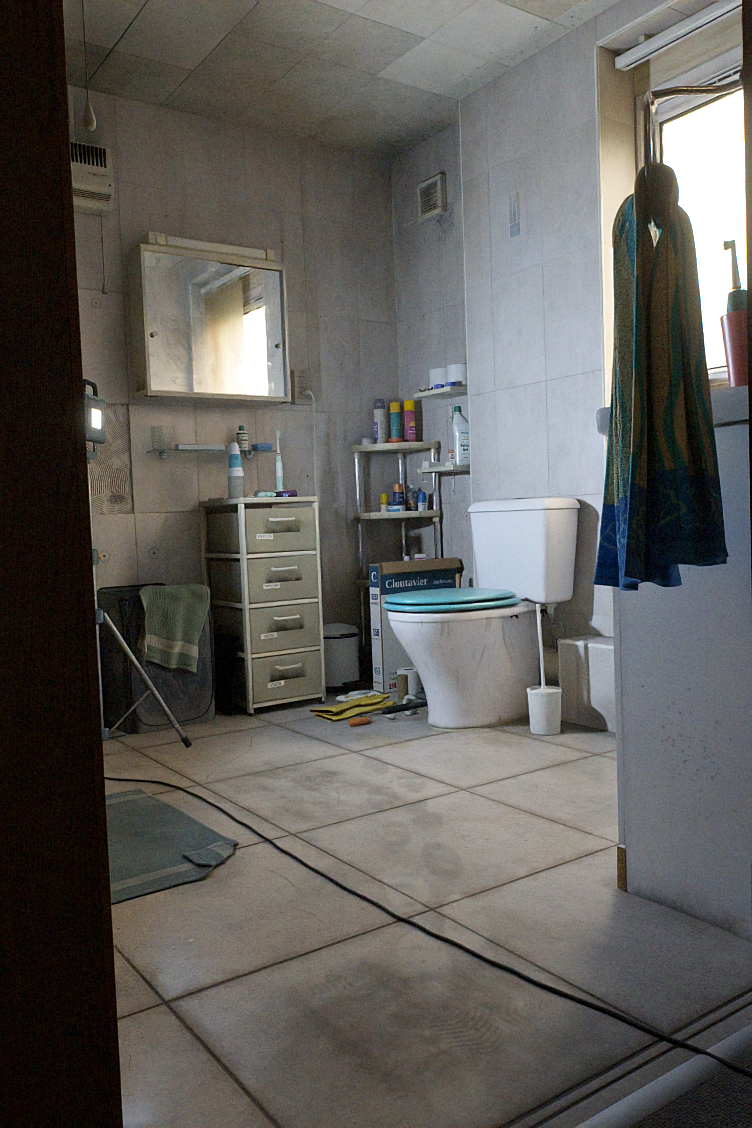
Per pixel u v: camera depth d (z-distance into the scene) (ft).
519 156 10.999
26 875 1.826
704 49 9.539
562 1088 3.749
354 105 11.839
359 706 11.390
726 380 9.638
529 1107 3.638
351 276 13.382
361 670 13.631
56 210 1.851
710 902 5.139
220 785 8.272
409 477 13.849
